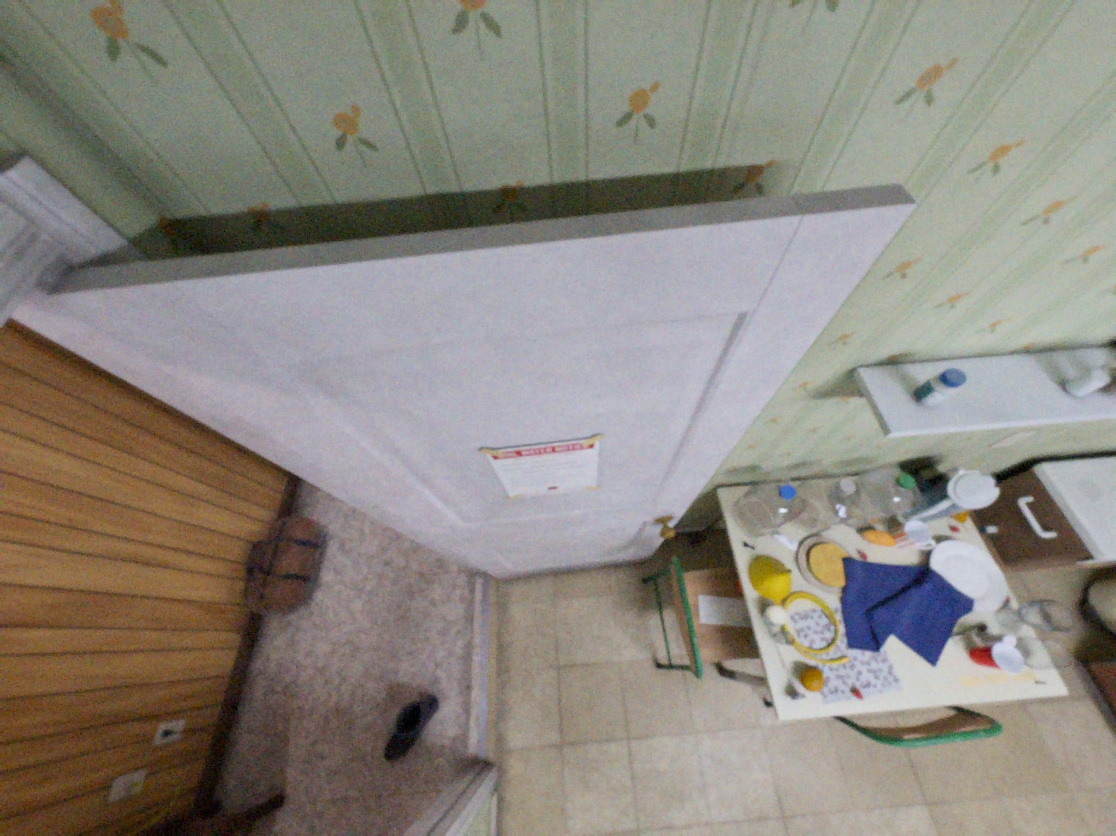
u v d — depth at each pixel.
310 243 0.522
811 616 1.316
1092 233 0.608
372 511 1.075
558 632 1.986
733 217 0.368
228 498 1.944
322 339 0.435
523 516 1.148
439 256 0.361
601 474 0.903
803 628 1.300
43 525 1.265
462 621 2.026
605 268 0.394
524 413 0.627
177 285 0.357
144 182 0.442
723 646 1.539
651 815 1.647
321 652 1.982
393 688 1.897
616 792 1.686
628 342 0.506
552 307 0.432
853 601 1.329
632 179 0.481
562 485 0.927
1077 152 0.494
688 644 1.298
